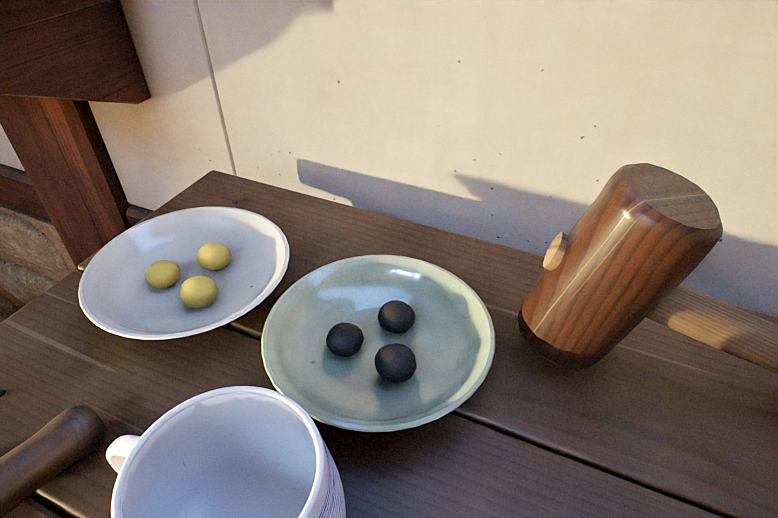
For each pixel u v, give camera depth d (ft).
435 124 1.593
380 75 1.572
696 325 0.987
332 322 1.203
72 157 2.378
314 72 1.665
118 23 1.837
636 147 1.380
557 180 1.533
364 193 1.884
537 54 1.345
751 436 1.014
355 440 1.012
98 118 2.279
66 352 1.186
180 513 0.870
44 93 1.666
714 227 0.848
